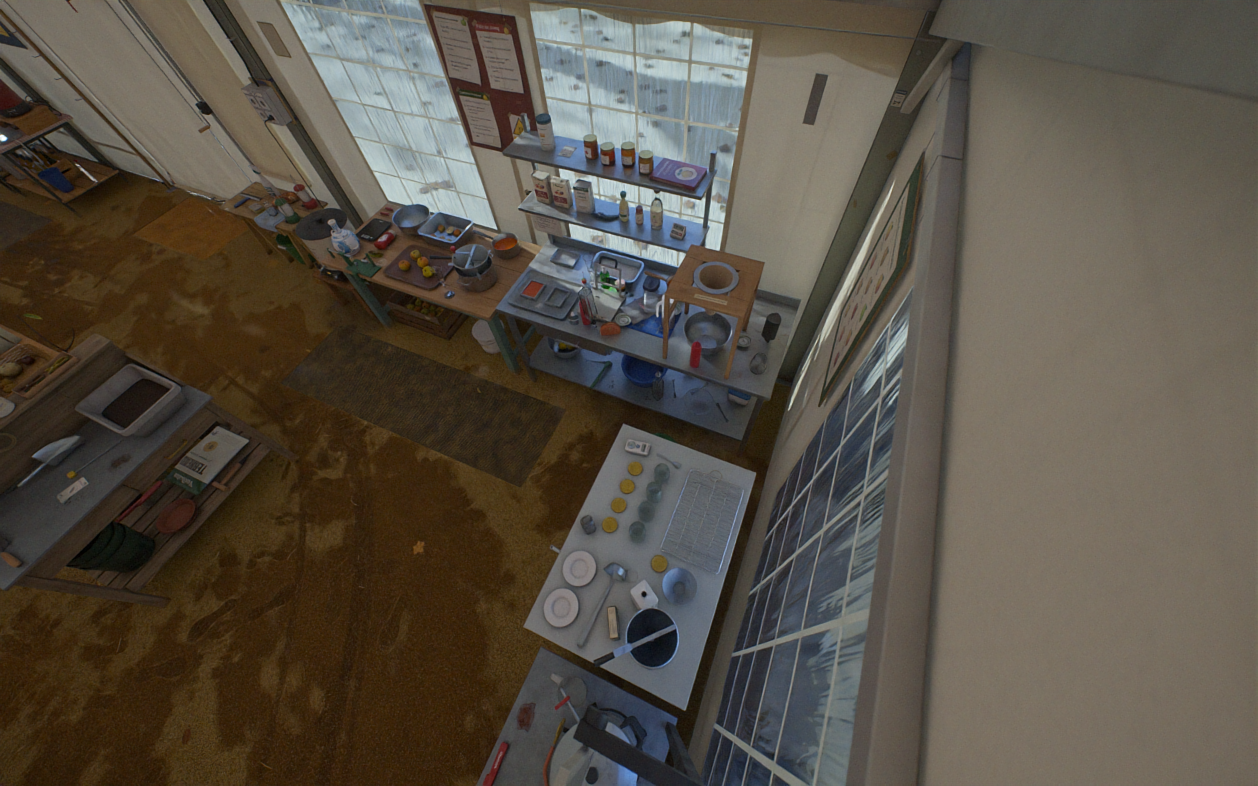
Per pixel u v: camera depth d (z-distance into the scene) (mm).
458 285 3011
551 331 2768
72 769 2293
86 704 2442
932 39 1497
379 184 3599
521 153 2333
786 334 2574
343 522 2937
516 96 2472
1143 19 329
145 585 2767
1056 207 565
